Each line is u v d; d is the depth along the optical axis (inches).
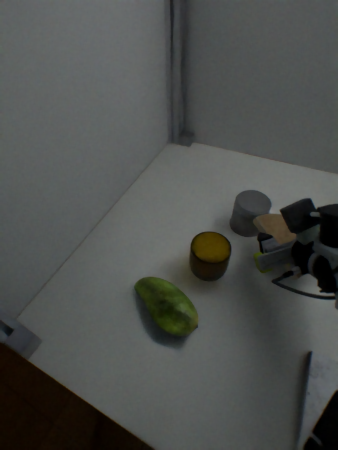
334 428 14.05
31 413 40.74
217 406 15.82
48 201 19.30
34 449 37.87
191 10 24.92
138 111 26.25
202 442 14.77
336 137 26.62
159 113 30.39
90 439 38.26
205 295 20.54
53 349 18.51
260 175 29.66
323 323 18.66
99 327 19.35
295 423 15.09
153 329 19.04
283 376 16.66
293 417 15.27
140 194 28.70
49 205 19.52
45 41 15.06
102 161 23.60
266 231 20.11
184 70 29.00
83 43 17.50
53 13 14.94
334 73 23.18
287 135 28.75
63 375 17.39
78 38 17.01
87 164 21.88
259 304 19.83
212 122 31.83
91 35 17.88
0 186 15.48
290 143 29.19
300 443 13.99
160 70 27.48
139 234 24.98
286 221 16.17
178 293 18.48
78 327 19.44
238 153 32.67
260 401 15.86
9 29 13.14
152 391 16.51
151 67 25.77
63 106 17.71
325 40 21.96
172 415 15.65
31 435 38.95
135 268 22.52
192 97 30.83
